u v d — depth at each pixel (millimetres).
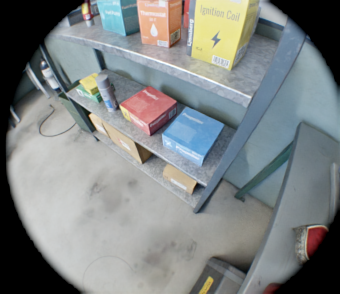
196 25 263
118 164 1304
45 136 1464
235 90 257
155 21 302
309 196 370
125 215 1077
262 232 1017
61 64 1619
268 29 413
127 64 943
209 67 296
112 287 821
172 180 1016
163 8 275
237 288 532
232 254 945
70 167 1277
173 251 957
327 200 360
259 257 302
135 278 861
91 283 820
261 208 1112
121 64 978
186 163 669
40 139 1442
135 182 1218
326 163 426
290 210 352
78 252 922
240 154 914
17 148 1375
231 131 774
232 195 1170
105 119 810
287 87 503
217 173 493
